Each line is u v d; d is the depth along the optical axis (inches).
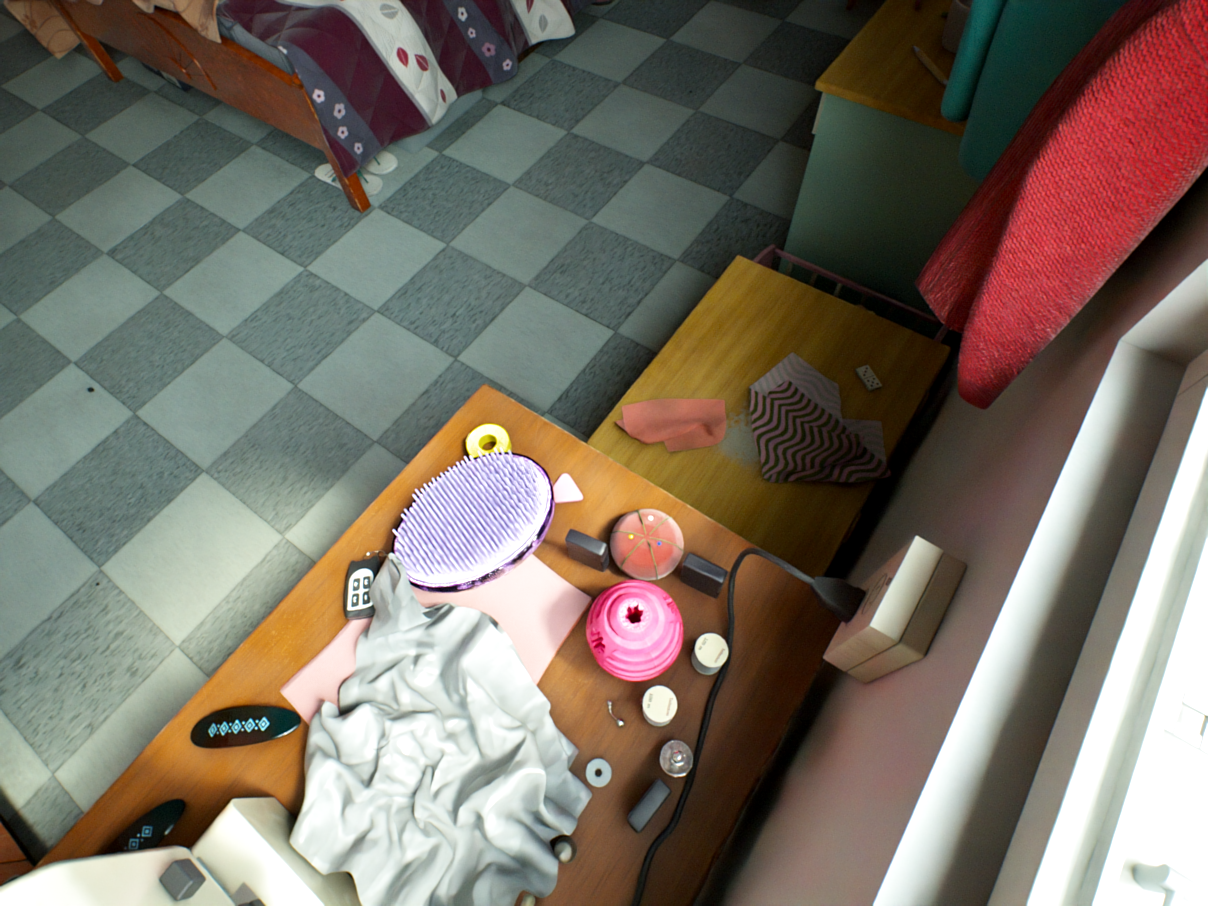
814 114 80.72
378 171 80.73
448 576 22.64
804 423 40.56
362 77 67.83
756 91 83.83
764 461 39.03
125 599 55.97
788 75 84.97
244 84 71.52
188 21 66.48
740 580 23.74
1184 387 12.99
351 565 24.73
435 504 24.20
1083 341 17.78
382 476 60.03
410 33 68.39
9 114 94.19
